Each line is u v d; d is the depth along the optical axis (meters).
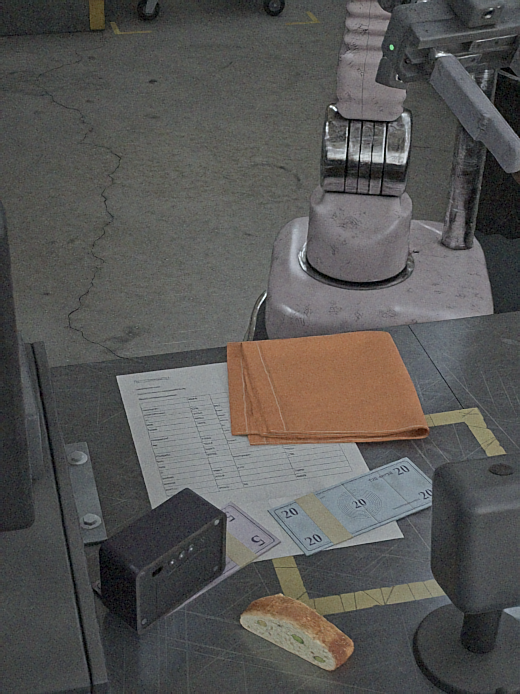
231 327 3.145
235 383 1.216
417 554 1.022
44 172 3.890
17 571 0.836
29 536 0.866
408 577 0.999
